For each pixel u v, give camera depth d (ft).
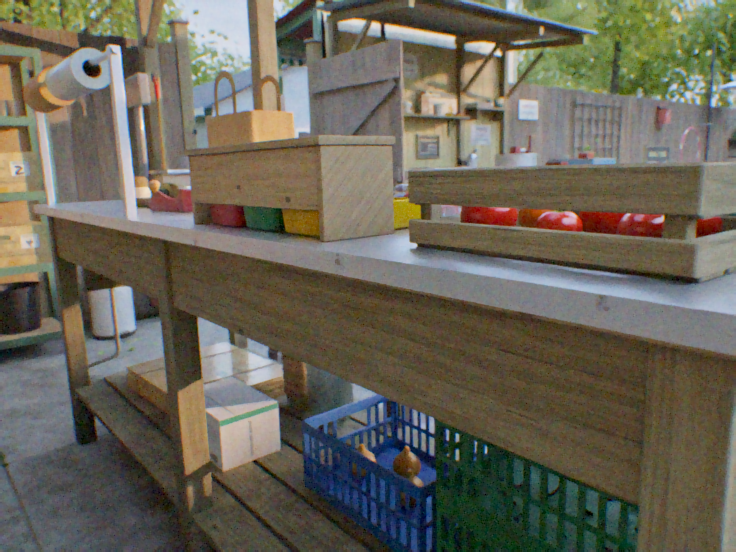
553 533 2.988
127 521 5.387
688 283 1.437
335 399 6.266
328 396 6.354
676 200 1.409
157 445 5.322
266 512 4.231
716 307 1.199
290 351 2.794
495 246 1.878
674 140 28.804
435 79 17.472
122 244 4.616
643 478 1.454
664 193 1.429
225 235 2.851
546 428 1.700
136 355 10.320
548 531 3.005
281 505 4.314
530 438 1.751
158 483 4.723
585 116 23.233
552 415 1.677
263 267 2.883
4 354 10.599
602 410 1.551
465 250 2.034
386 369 2.241
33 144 10.772
